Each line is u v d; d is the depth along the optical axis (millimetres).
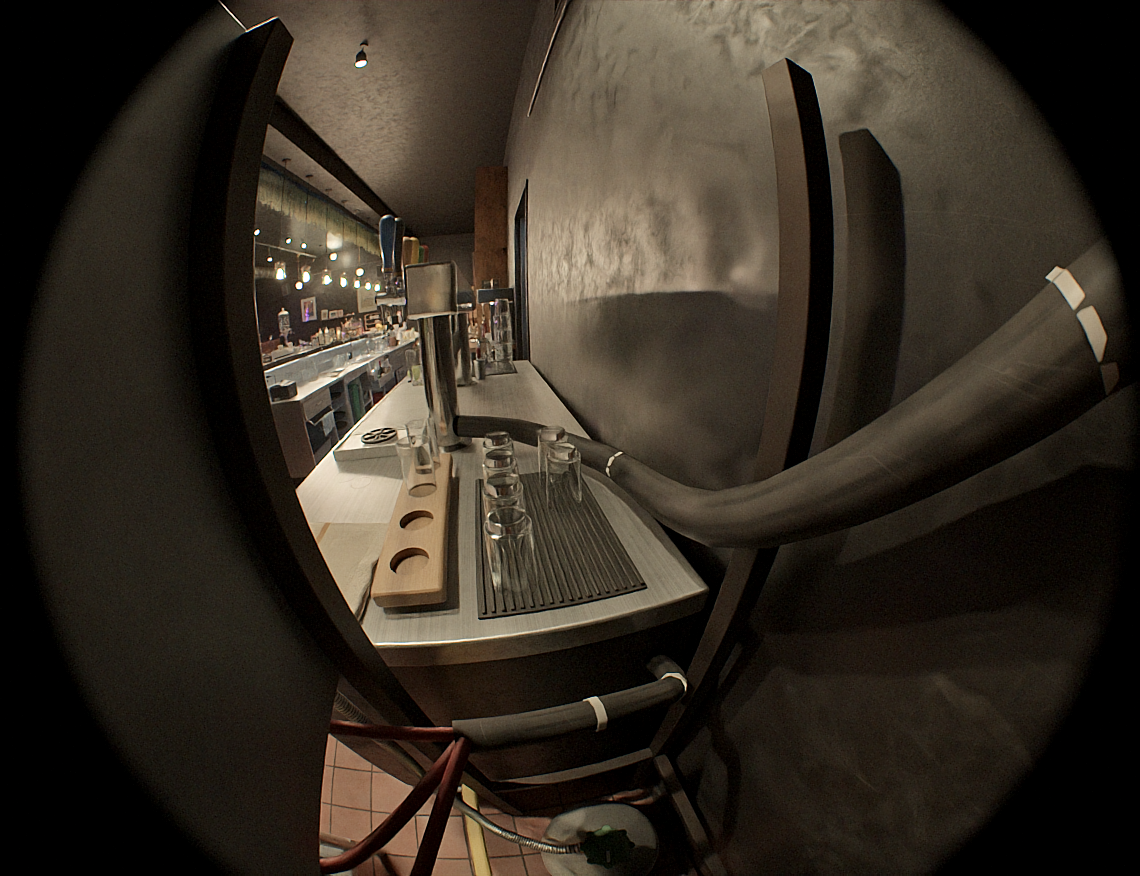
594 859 183
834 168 156
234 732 58
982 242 72
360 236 4802
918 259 121
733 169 263
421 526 451
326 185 2800
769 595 299
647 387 556
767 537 201
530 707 387
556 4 637
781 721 248
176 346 77
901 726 111
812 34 92
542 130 1143
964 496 112
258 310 6945
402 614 321
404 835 403
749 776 272
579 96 640
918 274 125
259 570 132
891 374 164
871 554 184
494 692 352
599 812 318
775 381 215
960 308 102
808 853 115
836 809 125
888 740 116
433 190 4622
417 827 443
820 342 186
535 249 1544
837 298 197
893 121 88
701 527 271
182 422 85
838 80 106
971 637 85
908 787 71
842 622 202
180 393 83
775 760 237
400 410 976
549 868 226
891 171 112
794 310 186
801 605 253
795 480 177
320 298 7597
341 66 1084
